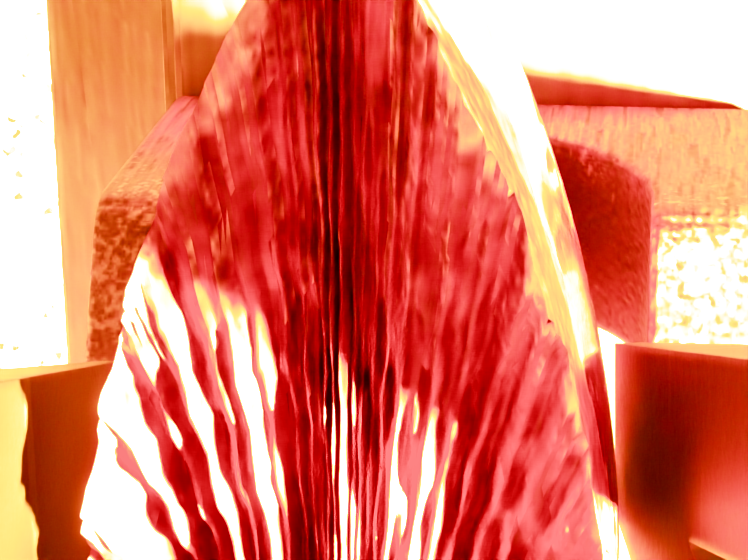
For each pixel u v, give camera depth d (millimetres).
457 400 99
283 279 100
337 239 99
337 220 99
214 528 105
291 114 97
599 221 150
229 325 99
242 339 100
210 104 95
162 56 164
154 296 98
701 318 134
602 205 149
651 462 116
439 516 102
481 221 95
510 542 101
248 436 102
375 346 100
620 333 150
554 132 153
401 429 100
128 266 139
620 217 148
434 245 96
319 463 103
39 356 289
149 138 152
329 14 96
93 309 139
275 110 97
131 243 139
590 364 103
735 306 134
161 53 164
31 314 286
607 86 159
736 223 135
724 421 101
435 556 103
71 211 181
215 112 96
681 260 135
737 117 156
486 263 96
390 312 98
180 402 102
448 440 100
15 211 280
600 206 150
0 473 100
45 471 108
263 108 97
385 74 95
